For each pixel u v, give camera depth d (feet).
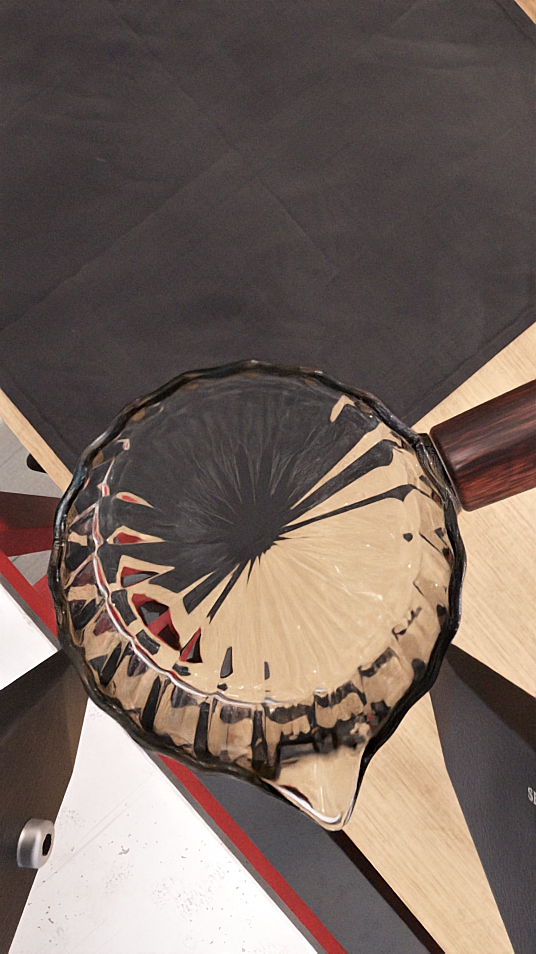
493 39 1.347
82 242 1.288
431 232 1.316
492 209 1.324
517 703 0.317
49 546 2.091
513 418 0.351
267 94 1.321
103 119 1.306
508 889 0.306
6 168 1.293
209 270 1.295
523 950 0.295
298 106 1.323
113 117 1.307
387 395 1.292
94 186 1.297
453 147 1.328
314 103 1.324
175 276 1.291
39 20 1.315
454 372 1.299
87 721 1.204
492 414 0.357
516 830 0.296
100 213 1.294
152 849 1.193
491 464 0.351
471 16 1.349
